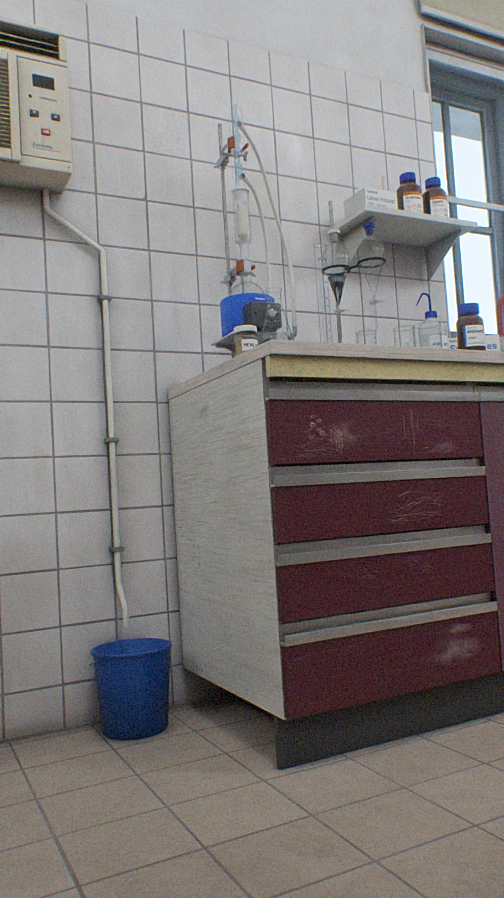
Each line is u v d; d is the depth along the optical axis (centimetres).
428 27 265.3
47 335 190.6
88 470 192.2
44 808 135.8
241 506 161.1
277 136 229.6
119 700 172.0
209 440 176.8
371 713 158.6
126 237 203.2
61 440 189.6
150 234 206.5
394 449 161.9
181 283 209.6
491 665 169.0
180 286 209.4
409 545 160.9
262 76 229.0
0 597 179.2
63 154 183.7
